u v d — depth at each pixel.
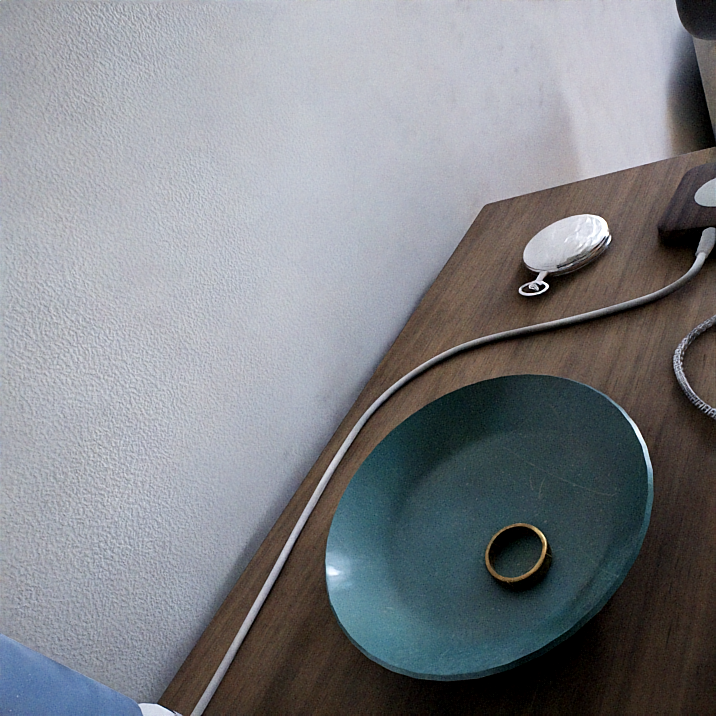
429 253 0.398
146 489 0.248
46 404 0.220
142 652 0.245
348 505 0.225
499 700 0.163
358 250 0.346
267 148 0.298
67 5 0.228
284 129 0.307
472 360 0.284
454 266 0.364
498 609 0.178
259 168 0.294
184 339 0.262
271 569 0.248
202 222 0.270
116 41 0.242
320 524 0.253
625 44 0.687
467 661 0.160
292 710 0.194
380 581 0.206
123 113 0.244
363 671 0.191
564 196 0.358
